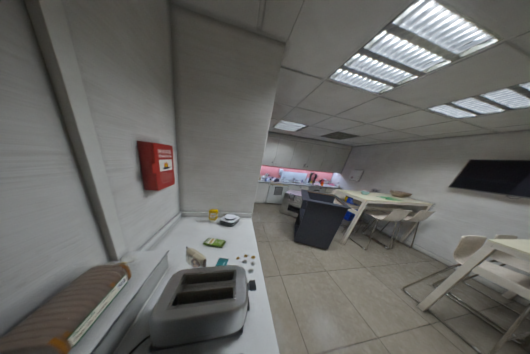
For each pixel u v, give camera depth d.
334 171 3.937
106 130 0.408
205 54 0.719
